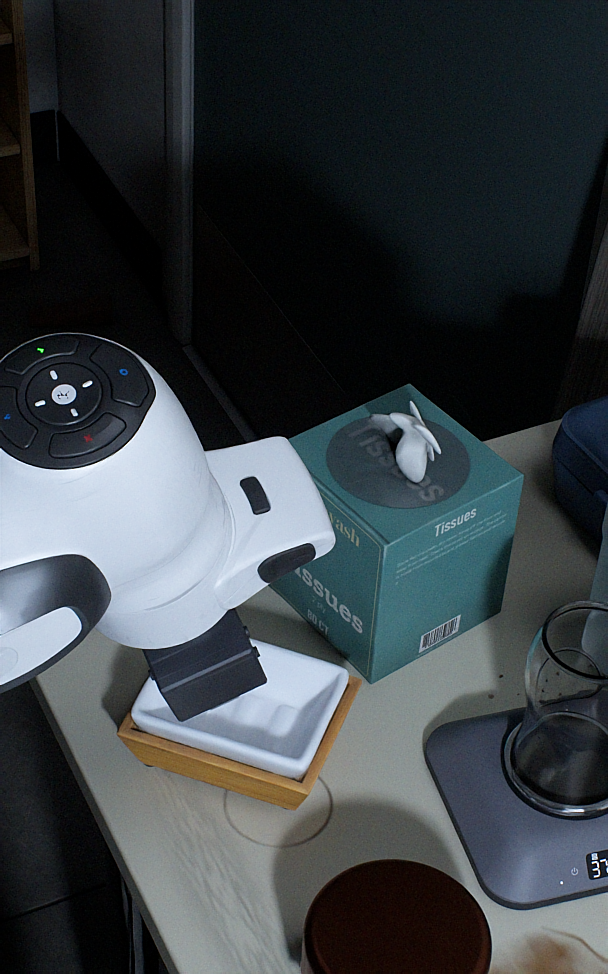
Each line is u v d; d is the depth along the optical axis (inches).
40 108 114.43
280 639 46.00
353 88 74.54
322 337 84.79
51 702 44.07
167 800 41.94
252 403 96.11
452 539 43.33
